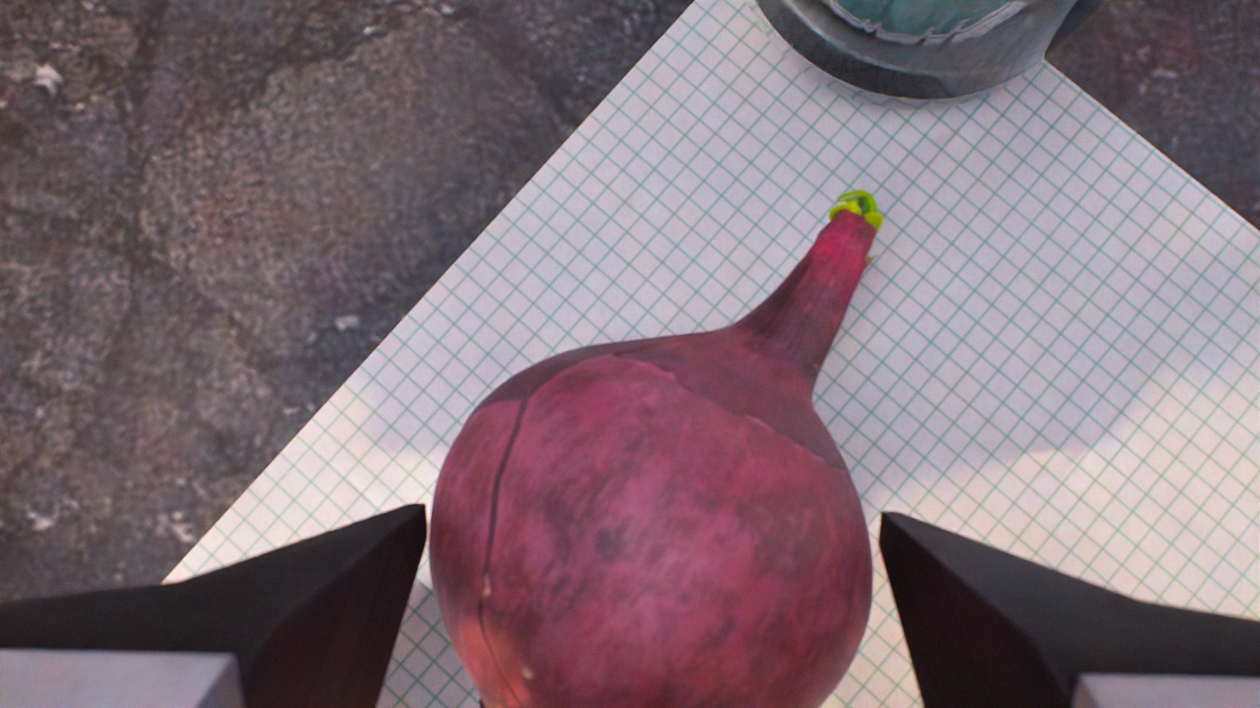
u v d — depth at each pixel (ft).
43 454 0.606
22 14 0.641
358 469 0.603
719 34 0.636
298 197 0.625
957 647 0.331
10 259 0.621
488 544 0.395
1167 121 0.628
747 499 0.378
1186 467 0.600
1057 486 0.599
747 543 0.371
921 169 0.624
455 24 0.638
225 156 0.628
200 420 0.608
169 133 0.630
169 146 0.629
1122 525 0.596
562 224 0.621
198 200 0.625
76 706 0.227
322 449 0.604
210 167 0.628
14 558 0.598
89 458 0.605
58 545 0.599
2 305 0.617
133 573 0.597
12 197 0.626
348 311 0.616
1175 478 0.599
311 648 0.301
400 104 0.632
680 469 0.378
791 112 0.629
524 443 0.403
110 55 0.637
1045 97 0.629
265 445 0.606
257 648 0.262
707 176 0.624
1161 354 0.608
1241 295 0.613
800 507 0.389
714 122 0.628
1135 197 0.621
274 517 0.599
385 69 0.635
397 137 0.629
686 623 0.361
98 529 0.600
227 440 0.606
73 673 0.239
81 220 0.624
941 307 0.613
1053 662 0.256
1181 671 0.252
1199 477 0.599
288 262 0.620
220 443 0.606
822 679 0.396
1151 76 0.631
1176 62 0.633
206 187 0.626
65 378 0.611
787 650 0.375
